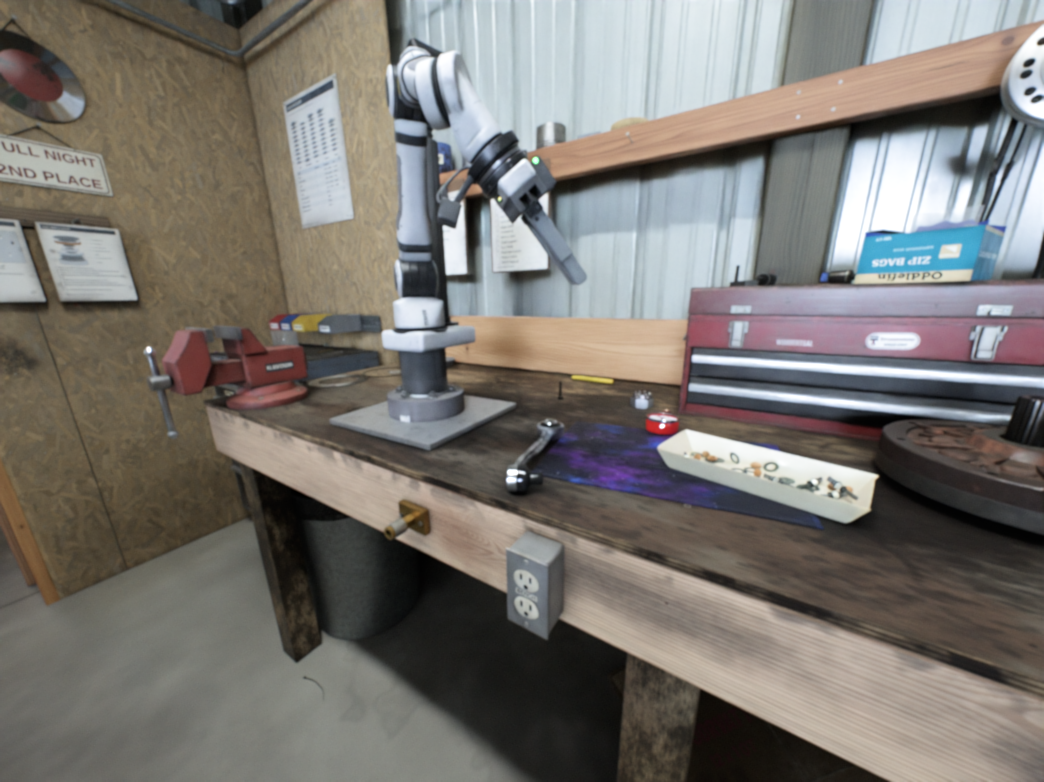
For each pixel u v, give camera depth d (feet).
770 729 2.560
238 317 6.379
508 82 4.197
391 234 5.114
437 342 2.535
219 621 4.692
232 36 5.824
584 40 3.703
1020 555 1.249
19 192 4.383
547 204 3.796
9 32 4.168
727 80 3.174
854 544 1.318
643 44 3.436
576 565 1.503
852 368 2.140
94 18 4.676
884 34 2.653
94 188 4.845
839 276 2.348
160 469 5.780
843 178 2.949
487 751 3.301
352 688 3.856
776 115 2.728
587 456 2.060
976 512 1.381
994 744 0.922
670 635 1.344
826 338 2.220
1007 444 1.478
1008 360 1.859
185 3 5.660
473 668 4.039
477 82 4.402
